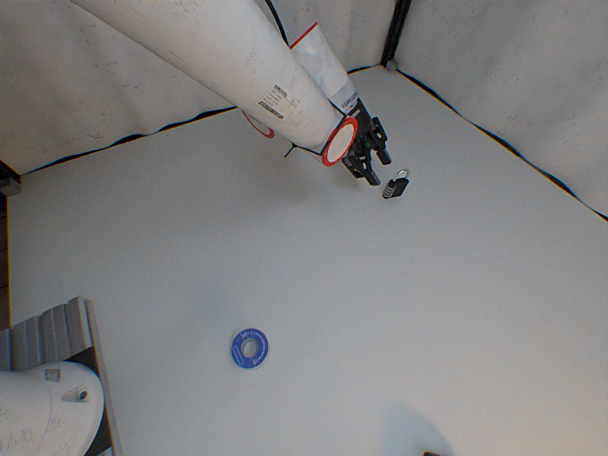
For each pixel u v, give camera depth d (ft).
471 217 1.994
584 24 1.737
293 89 0.833
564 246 1.886
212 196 2.008
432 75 2.832
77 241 1.764
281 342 1.479
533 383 1.412
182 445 1.223
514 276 1.746
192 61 0.585
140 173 2.105
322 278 1.690
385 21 2.763
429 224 1.945
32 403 0.903
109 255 1.719
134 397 1.315
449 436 1.277
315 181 2.127
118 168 2.126
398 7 2.653
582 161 2.056
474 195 2.112
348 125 1.233
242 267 1.710
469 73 2.467
